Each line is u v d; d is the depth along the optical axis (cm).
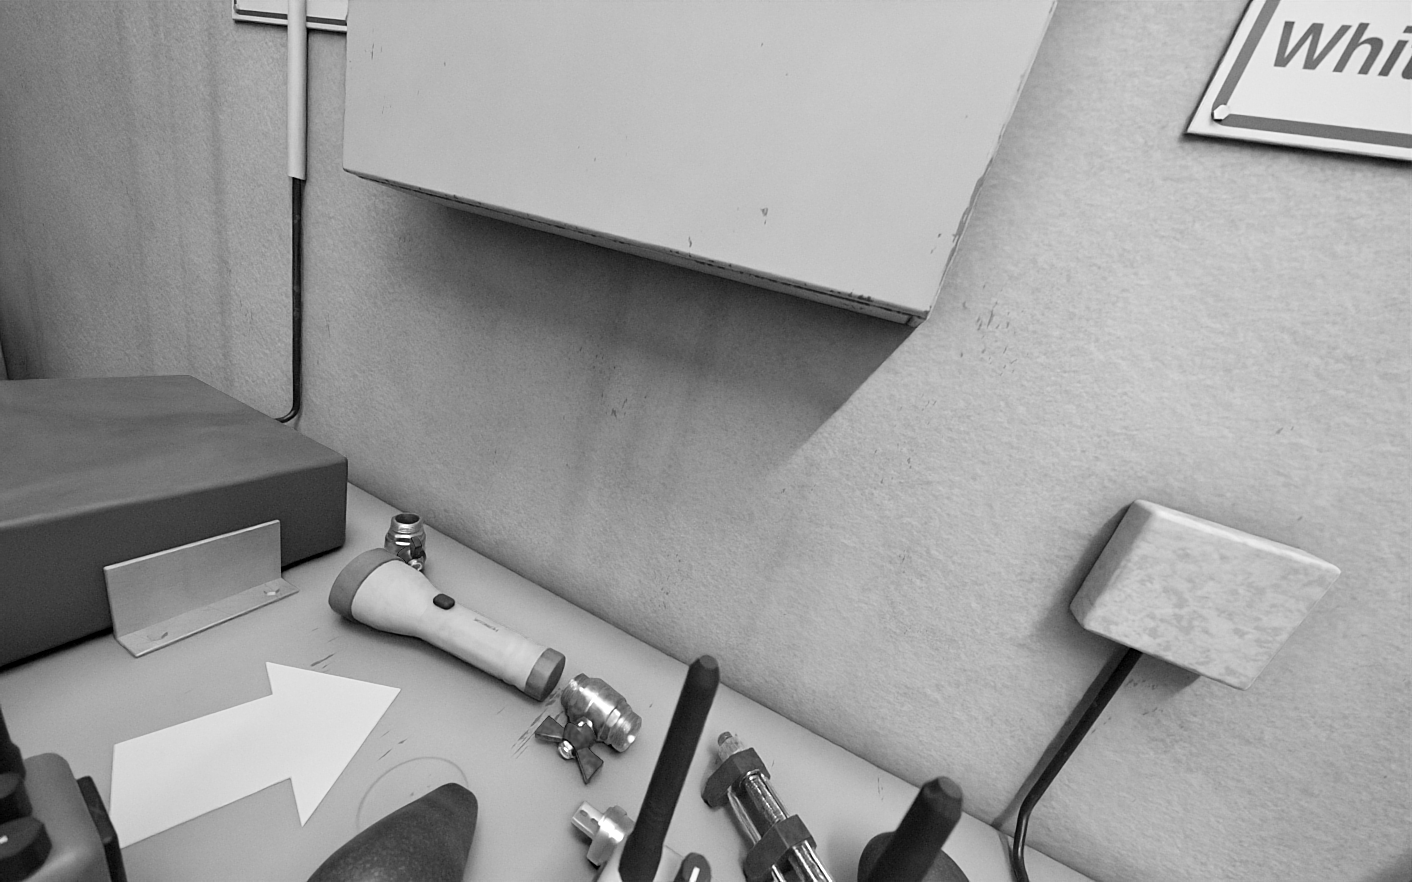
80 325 79.4
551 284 42.8
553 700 37.3
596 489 45.4
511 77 29.6
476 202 32.5
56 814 15.2
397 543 43.6
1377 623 26.6
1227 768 30.7
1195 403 27.8
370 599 36.7
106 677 30.0
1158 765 32.2
